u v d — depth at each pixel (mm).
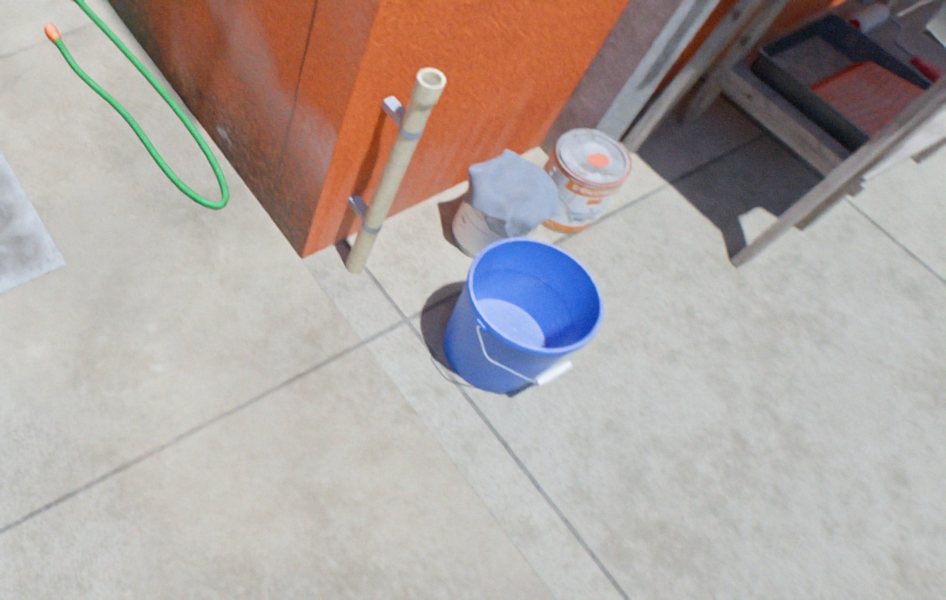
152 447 1778
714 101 2322
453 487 1742
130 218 2085
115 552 1663
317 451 1778
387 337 1923
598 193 1944
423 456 1776
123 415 1814
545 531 1698
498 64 1750
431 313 1957
